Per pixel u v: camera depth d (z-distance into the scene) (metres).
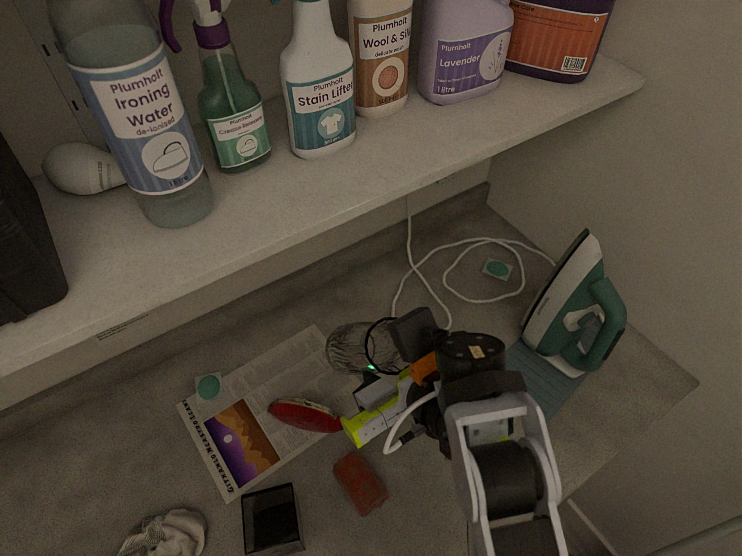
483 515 0.361
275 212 0.543
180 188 0.487
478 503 0.360
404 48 0.609
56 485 0.785
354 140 0.630
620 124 0.818
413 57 0.772
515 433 0.842
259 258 0.517
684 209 0.787
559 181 0.987
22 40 0.501
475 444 0.429
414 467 0.804
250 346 0.952
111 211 0.543
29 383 0.803
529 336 0.921
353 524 0.749
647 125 0.779
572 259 0.787
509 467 0.366
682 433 1.001
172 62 0.598
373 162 0.601
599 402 0.879
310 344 0.954
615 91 0.709
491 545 0.355
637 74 0.739
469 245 1.126
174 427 0.847
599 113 0.842
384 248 1.095
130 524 0.749
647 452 1.118
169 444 0.828
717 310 0.815
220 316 0.932
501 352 0.412
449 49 0.615
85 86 0.397
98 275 0.484
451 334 0.460
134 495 0.776
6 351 0.428
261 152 0.580
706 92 0.684
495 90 0.709
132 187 0.483
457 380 0.399
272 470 0.801
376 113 0.654
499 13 0.610
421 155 0.610
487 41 0.628
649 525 1.231
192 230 0.525
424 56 0.647
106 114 0.414
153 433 0.840
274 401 0.811
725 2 0.620
